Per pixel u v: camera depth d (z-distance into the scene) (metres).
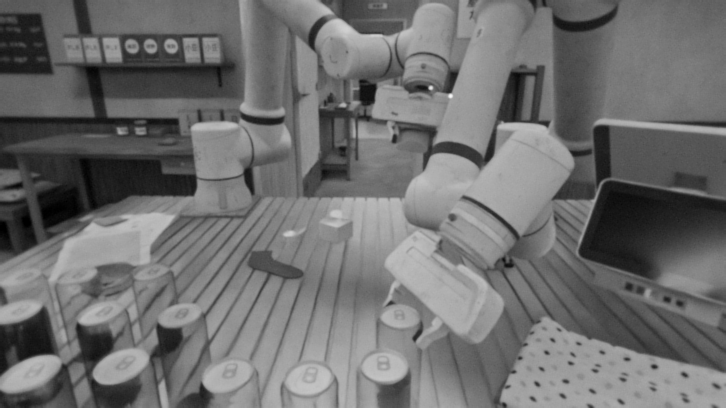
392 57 0.994
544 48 2.840
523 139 0.581
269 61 1.379
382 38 0.991
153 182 3.353
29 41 3.091
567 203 1.540
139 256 1.120
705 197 0.841
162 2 2.945
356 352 0.745
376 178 5.009
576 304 0.893
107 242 1.204
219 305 0.892
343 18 7.128
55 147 2.688
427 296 0.569
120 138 3.016
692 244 0.831
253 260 1.088
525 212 0.560
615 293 0.940
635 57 2.814
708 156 0.848
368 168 5.493
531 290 0.971
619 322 0.831
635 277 0.885
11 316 0.592
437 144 0.793
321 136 5.280
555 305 0.889
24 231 2.968
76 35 2.923
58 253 1.142
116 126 3.239
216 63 2.821
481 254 0.554
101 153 2.670
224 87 3.086
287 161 2.914
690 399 0.612
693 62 2.796
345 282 0.984
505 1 0.859
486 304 0.508
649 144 0.912
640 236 0.892
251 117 1.447
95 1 2.979
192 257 1.115
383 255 1.123
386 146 6.971
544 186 0.562
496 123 2.699
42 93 3.208
